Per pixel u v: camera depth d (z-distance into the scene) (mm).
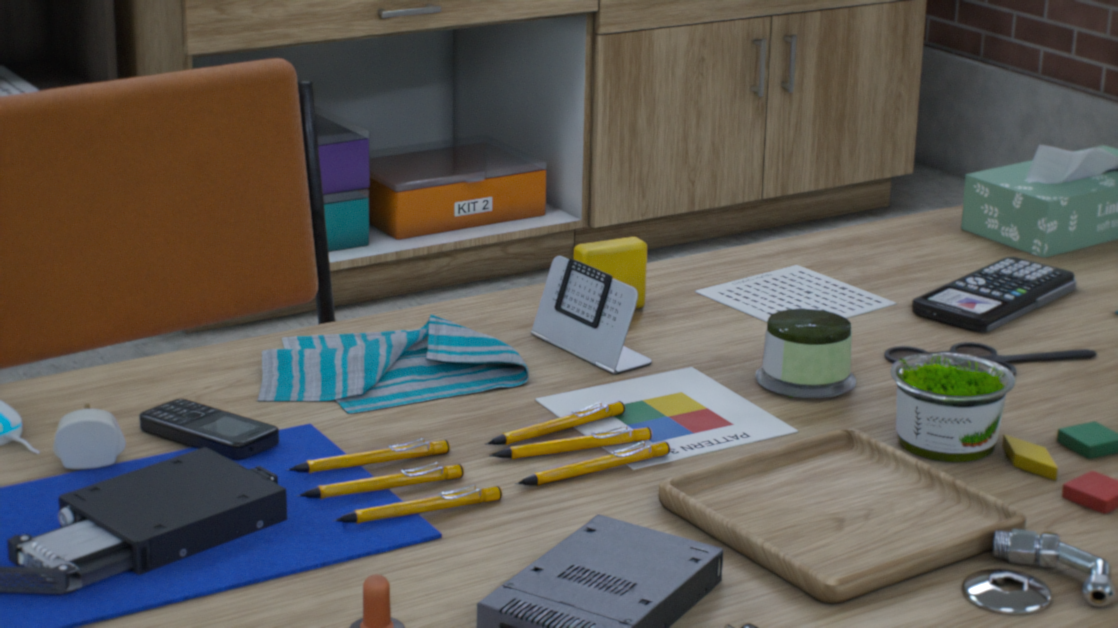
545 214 4280
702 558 1370
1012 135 4854
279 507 1453
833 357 1700
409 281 4132
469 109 4591
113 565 1366
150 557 1380
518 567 1407
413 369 1739
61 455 1529
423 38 4561
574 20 4138
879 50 4525
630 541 1392
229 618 1329
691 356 1799
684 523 1478
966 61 4949
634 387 1723
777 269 2033
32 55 4086
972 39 4952
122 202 2246
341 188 3988
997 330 1877
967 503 1497
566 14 4071
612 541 1391
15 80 3919
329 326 1853
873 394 1722
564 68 4204
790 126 4453
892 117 4609
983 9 4901
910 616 1350
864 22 4476
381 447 1597
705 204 4392
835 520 1469
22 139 2165
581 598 1312
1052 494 1537
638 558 1368
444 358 1761
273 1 3694
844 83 4500
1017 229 2107
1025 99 4795
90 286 2237
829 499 1503
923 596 1377
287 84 2351
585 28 4107
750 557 1419
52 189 2194
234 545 1422
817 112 4483
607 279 1770
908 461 1548
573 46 4159
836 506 1492
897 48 4553
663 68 4218
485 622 1306
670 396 1705
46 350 2217
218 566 1391
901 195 4880
